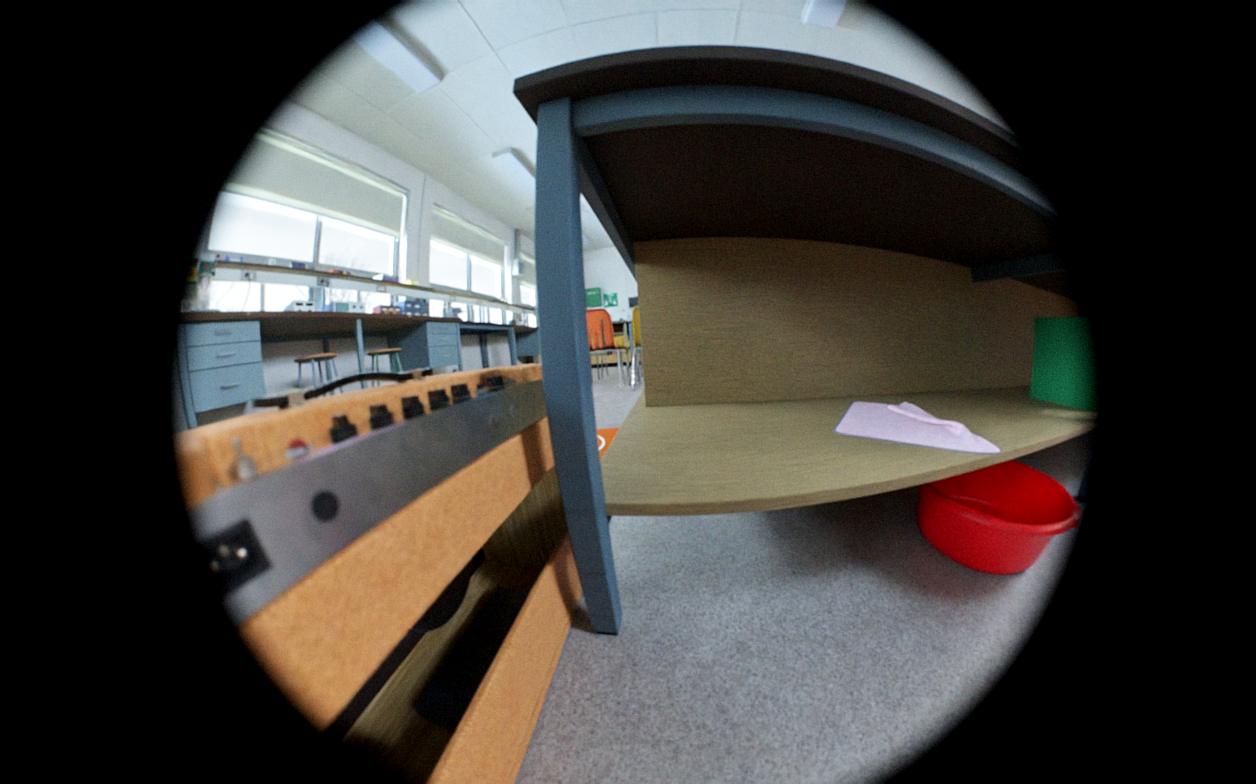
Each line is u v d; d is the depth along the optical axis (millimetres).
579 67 173
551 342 263
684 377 809
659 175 407
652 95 207
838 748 116
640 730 190
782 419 597
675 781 125
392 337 2182
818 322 726
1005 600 161
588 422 284
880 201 383
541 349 266
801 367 758
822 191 404
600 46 1162
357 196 1577
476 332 3672
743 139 293
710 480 359
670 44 1158
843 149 266
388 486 126
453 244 3160
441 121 1584
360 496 105
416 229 2382
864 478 292
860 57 870
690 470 396
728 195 474
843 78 142
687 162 365
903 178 284
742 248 717
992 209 242
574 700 230
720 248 726
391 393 179
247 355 652
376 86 888
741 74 174
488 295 4188
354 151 1309
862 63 920
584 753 160
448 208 2831
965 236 392
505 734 140
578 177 255
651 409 803
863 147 247
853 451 376
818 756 116
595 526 296
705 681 250
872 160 269
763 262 717
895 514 490
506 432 273
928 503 374
